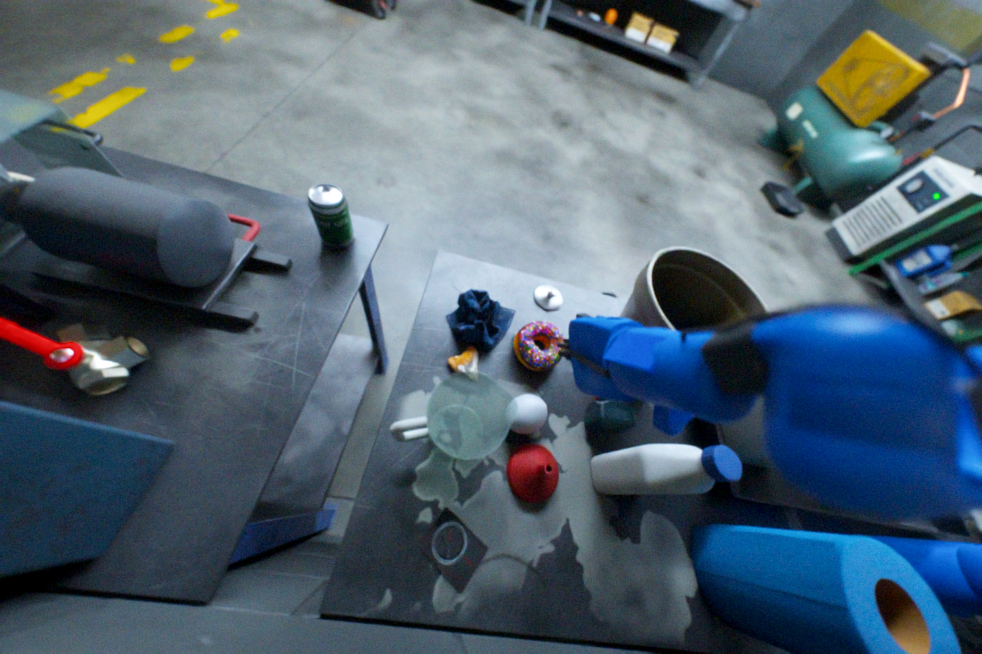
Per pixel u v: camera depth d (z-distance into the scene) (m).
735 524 0.565
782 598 0.387
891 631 0.358
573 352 0.418
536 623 0.429
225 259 0.516
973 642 0.554
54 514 0.303
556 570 0.465
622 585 0.476
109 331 0.479
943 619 0.347
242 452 0.445
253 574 0.506
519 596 0.439
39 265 0.483
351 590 0.401
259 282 0.575
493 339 0.608
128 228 0.405
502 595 0.435
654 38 3.917
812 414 0.157
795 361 0.166
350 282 0.620
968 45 2.667
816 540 0.378
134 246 0.409
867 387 0.145
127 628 0.294
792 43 4.101
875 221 2.594
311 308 0.574
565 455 0.553
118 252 0.413
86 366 0.412
